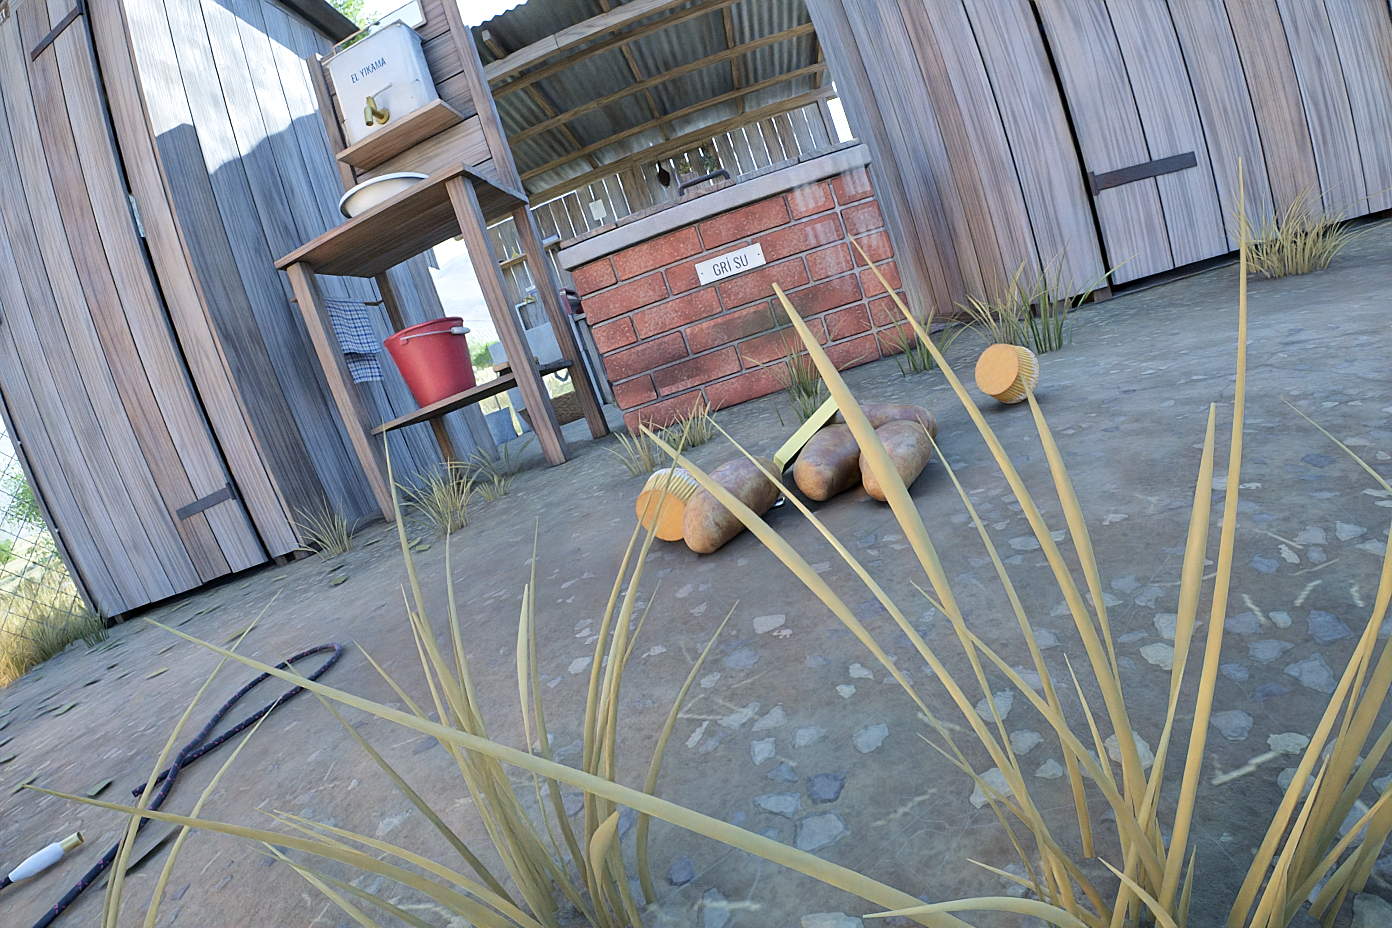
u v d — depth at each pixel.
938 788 0.163
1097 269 1.087
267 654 0.570
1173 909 0.082
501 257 5.242
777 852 0.058
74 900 0.203
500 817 0.118
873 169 1.991
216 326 1.257
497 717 0.294
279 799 0.265
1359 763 0.108
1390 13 0.851
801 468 0.452
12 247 1.205
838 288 1.293
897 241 2.019
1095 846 0.124
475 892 0.100
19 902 0.205
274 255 1.505
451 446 1.874
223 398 1.295
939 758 0.175
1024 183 1.057
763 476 0.446
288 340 1.502
